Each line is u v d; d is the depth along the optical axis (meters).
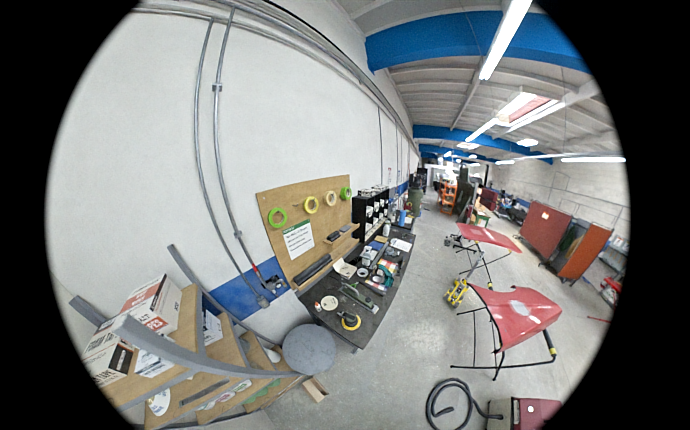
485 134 2.326
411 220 2.258
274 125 0.532
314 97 0.645
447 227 3.384
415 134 4.957
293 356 0.589
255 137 0.478
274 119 0.516
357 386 0.513
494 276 1.123
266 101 0.429
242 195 0.518
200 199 0.341
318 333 0.831
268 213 0.647
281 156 0.638
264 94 0.399
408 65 1.137
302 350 0.650
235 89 0.272
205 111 0.221
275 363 0.582
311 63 0.476
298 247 0.878
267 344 0.725
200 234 0.359
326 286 1.082
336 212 1.150
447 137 3.858
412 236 1.735
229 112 0.314
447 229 3.266
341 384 0.549
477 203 3.049
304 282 0.869
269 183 0.628
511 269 0.955
